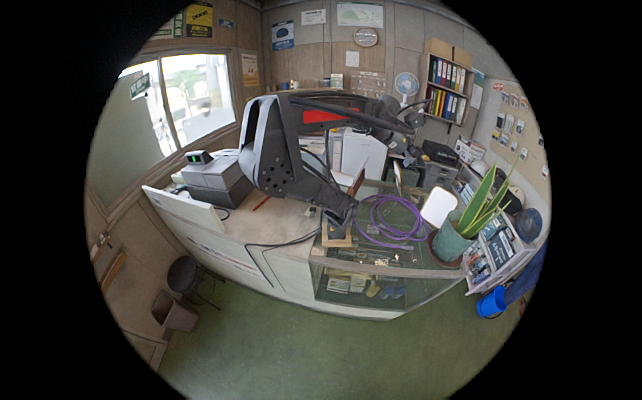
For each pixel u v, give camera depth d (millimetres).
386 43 1020
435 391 325
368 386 527
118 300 285
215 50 775
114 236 369
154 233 695
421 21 663
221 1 415
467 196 1233
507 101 520
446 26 558
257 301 1059
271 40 1218
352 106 224
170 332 637
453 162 1329
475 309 741
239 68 1129
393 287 625
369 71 1300
